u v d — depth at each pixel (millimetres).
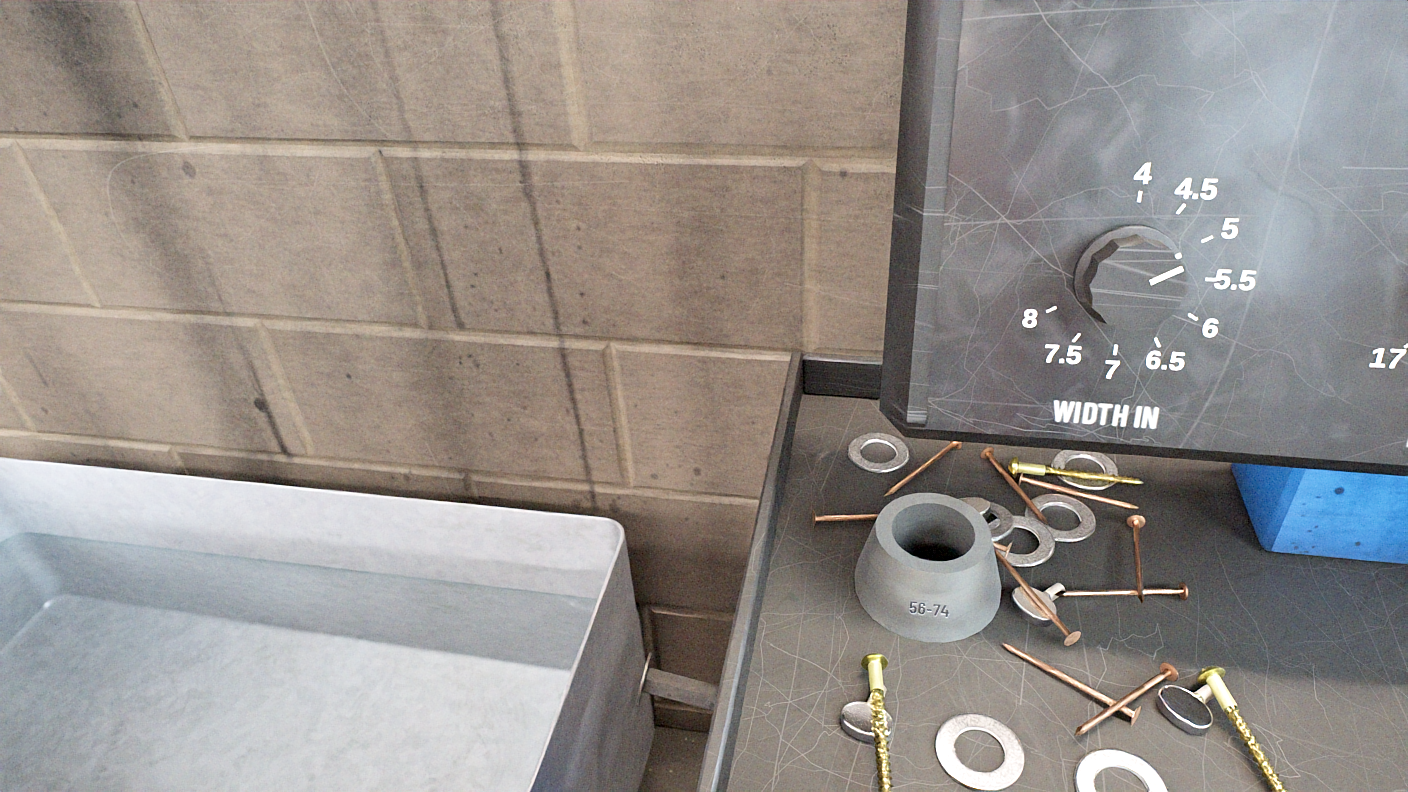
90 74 881
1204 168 339
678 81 775
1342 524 463
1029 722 414
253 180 917
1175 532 501
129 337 1082
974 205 360
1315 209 337
